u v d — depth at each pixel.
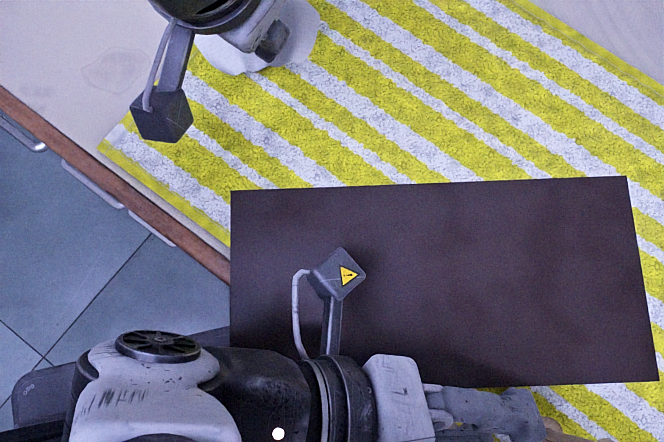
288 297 0.383
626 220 0.396
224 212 0.415
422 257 0.389
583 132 0.429
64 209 1.328
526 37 0.447
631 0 0.460
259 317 0.380
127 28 0.453
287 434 0.254
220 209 0.416
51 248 1.308
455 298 0.383
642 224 0.414
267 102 0.435
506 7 0.454
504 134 0.429
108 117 0.436
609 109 0.434
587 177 0.402
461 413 0.288
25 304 1.279
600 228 0.394
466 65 0.442
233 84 0.438
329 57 0.444
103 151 0.426
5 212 1.326
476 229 0.394
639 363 0.374
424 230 0.393
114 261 1.302
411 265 0.388
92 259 1.302
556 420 0.383
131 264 1.300
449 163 0.424
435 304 0.382
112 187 0.423
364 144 0.428
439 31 0.449
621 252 0.390
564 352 0.375
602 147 0.427
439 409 0.288
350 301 0.382
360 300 0.382
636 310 0.382
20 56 0.447
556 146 0.427
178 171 0.422
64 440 0.240
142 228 1.319
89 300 1.282
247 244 0.391
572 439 0.314
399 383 0.282
